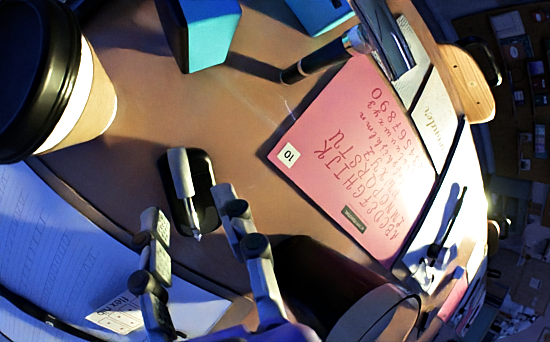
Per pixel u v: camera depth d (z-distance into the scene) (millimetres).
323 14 148
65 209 118
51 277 113
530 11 588
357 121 212
